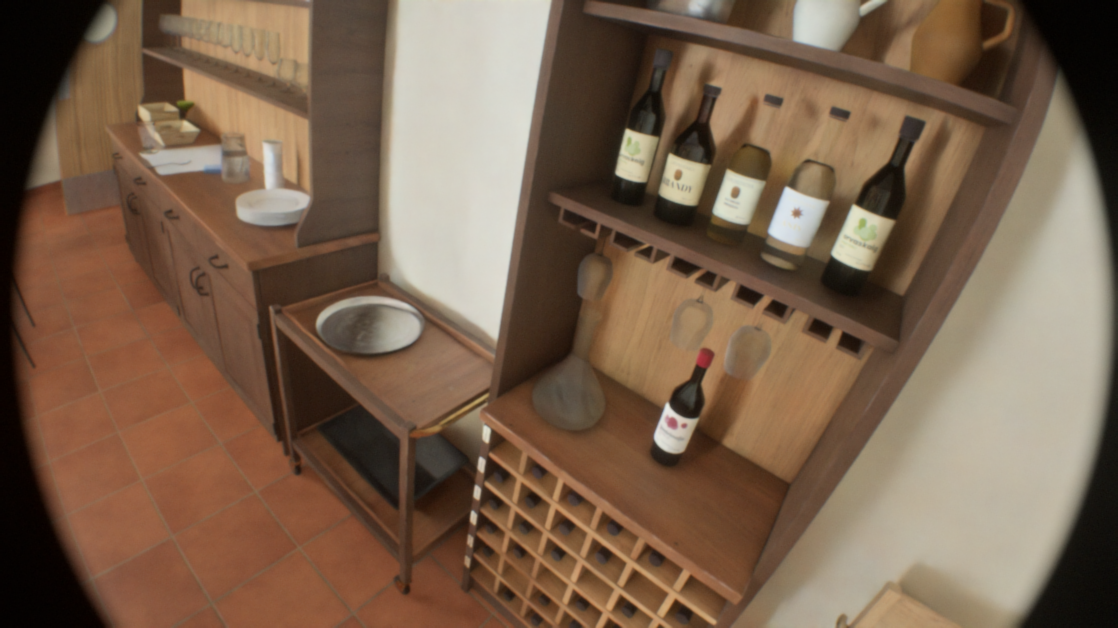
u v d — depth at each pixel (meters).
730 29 0.691
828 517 1.116
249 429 2.019
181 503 1.640
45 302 2.346
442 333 1.626
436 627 1.503
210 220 1.655
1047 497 0.804
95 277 2.671
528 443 1.079
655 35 0.995
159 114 2.382
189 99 2.699
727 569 0.891
